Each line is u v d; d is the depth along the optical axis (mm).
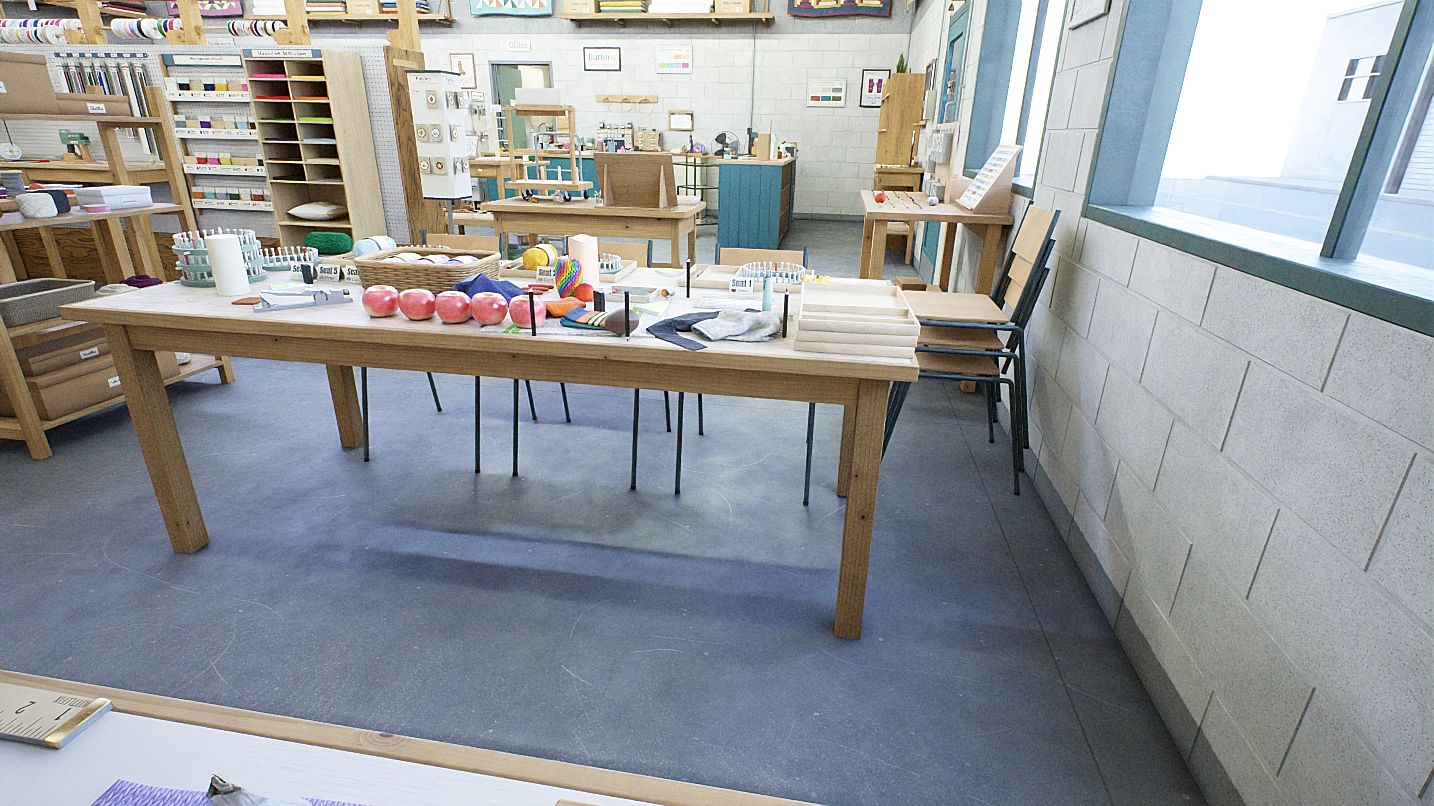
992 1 4057
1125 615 1711
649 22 9465
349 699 1514
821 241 8087
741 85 9555
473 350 1625
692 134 9893
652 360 1495
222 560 1983
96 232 5095
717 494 2402
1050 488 2326
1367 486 995
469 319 1672
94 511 2216
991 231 3136
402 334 1575
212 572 1929
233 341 1729
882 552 2089
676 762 1380
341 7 9755
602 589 1894
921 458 2703
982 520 2275
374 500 2316
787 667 1632
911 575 1983
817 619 1795
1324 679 1046
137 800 334
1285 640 1137
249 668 1594
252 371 3486
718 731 1454
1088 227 2167
